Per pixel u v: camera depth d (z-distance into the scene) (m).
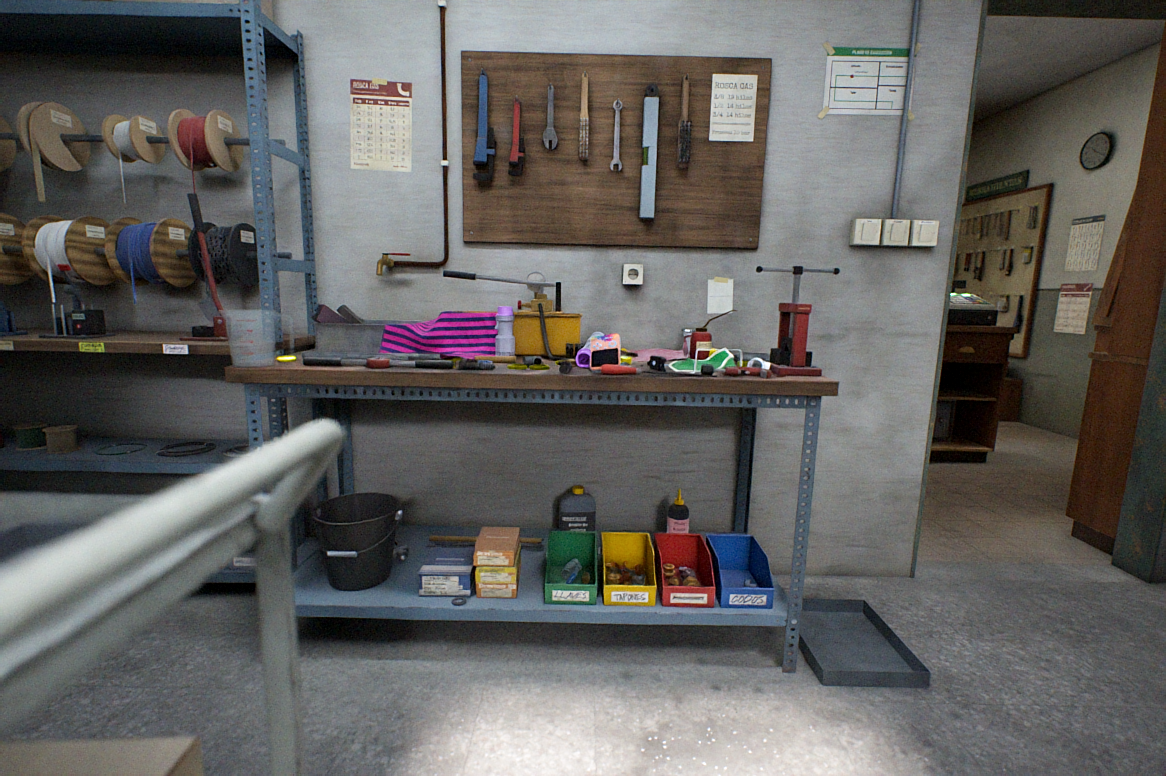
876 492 2.165
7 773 0.512
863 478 2.155
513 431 2.125
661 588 1.660
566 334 1.816
